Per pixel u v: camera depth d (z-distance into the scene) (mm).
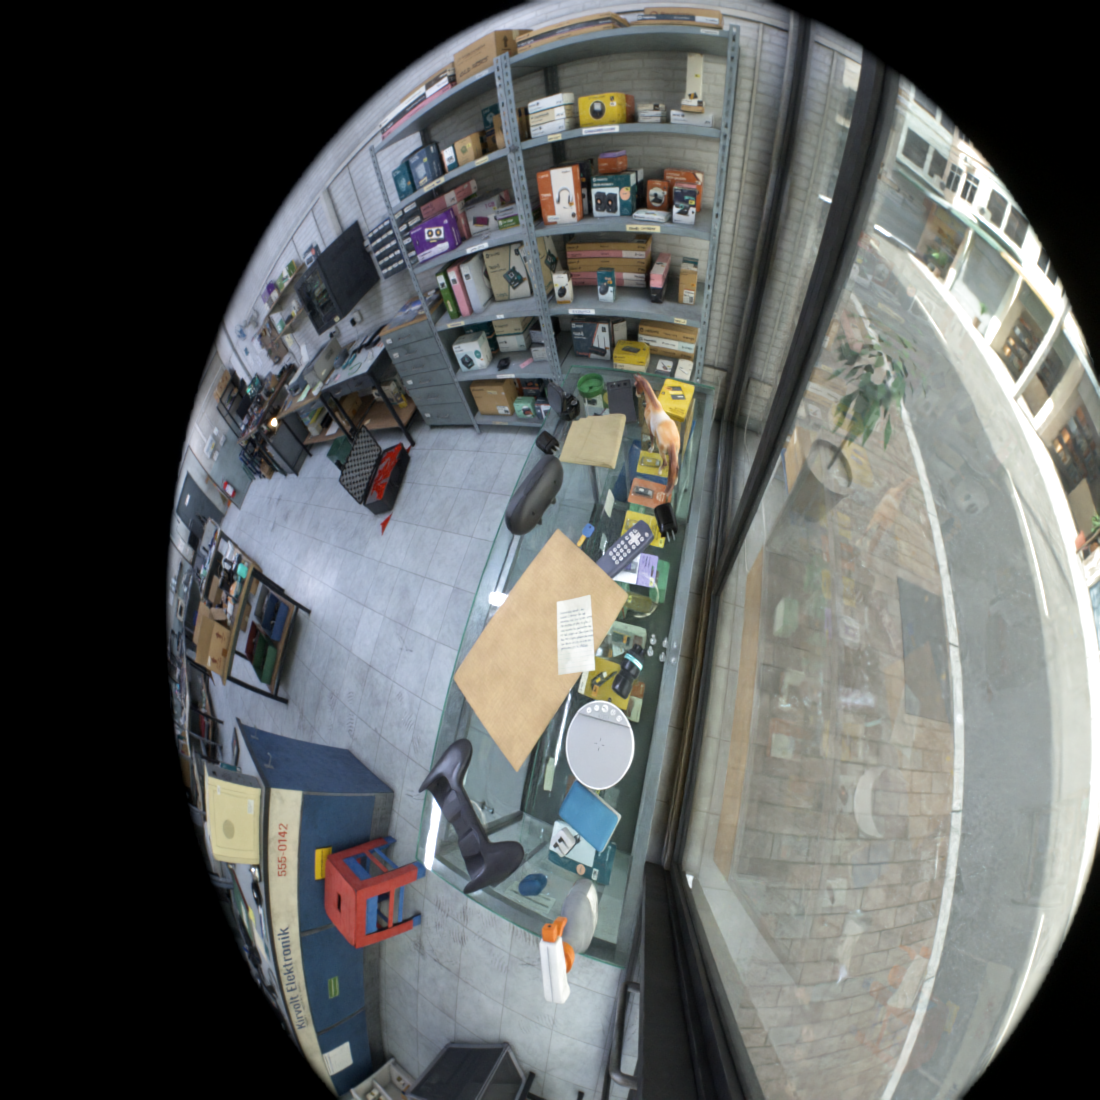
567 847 464
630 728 497
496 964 1076
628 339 1657
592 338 1484
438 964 1028
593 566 617
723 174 641
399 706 1451
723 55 347
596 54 376
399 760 1359
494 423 1950
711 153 767
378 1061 594
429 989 963
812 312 430
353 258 910
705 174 857
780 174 682
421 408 1908
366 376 1417
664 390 791
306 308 862
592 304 1220
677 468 663
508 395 1823
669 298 1237
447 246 929
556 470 639
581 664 580
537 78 460
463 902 1164
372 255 1048
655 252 1238
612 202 857
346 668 1500
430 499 1883
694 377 1537
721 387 1851
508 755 527
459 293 1156
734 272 1230
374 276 1138
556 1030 980
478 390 1768
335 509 1927
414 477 1960
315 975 449
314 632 1568
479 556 1734
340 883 702
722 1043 285
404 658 1537
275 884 407
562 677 572
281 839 508
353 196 592
